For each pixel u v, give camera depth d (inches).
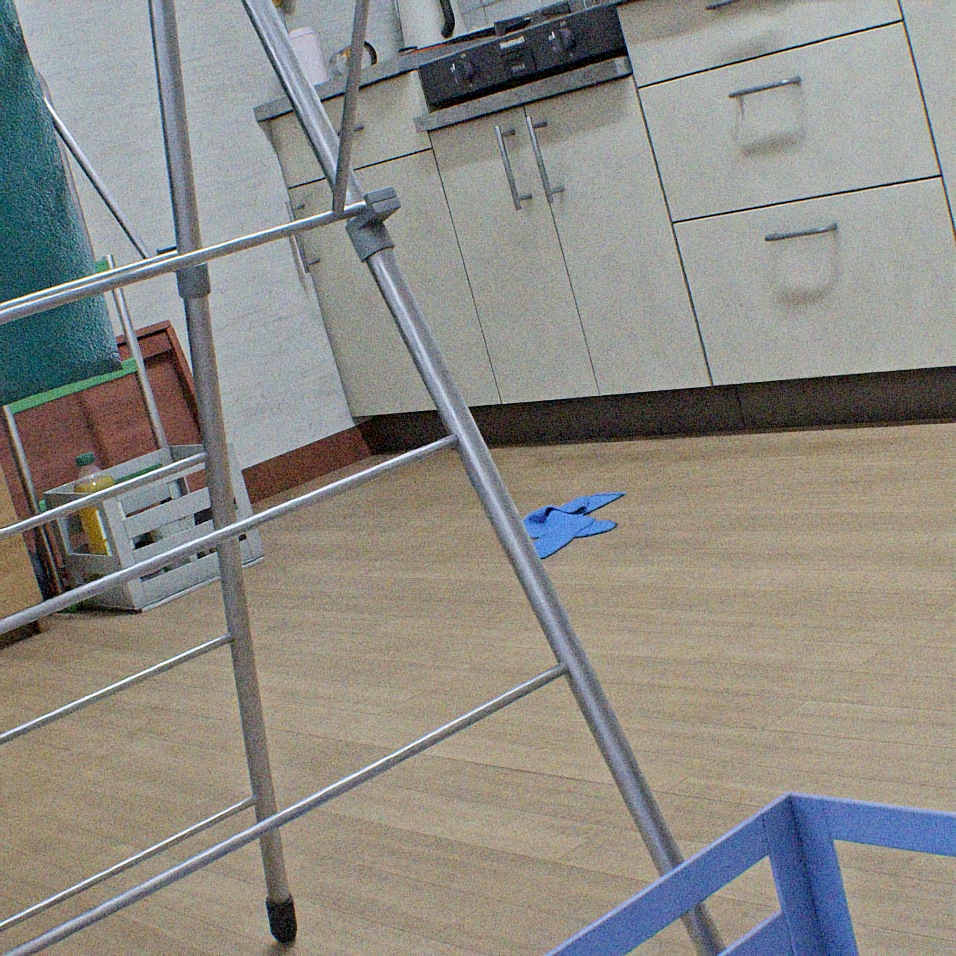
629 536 106.05
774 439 121.87
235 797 78.09
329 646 99.67
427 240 144.61
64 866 74.65
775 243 117.02
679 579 93.79
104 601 124.99
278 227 42.38
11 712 103.78
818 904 39.10
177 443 146.68
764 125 114.42
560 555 106.07
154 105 149.00
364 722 84.07
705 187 120.11
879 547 89.22
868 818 37.07
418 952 57.57
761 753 66.66
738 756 67.03
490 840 65.56
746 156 116.45
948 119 103.45
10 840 79.97
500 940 56.86
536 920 57.64
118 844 75.77
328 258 155.78
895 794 59.43
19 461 127.49
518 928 57.40
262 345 155.33
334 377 160.08
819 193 112.83
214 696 95.64
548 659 86.15
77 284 49.40
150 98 148.76
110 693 53.13
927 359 110.51
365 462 159.35
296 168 155.14
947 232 106.22
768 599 85.86
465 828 67.41
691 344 125.93
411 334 44.06
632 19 120.03
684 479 117.24
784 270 117.19
